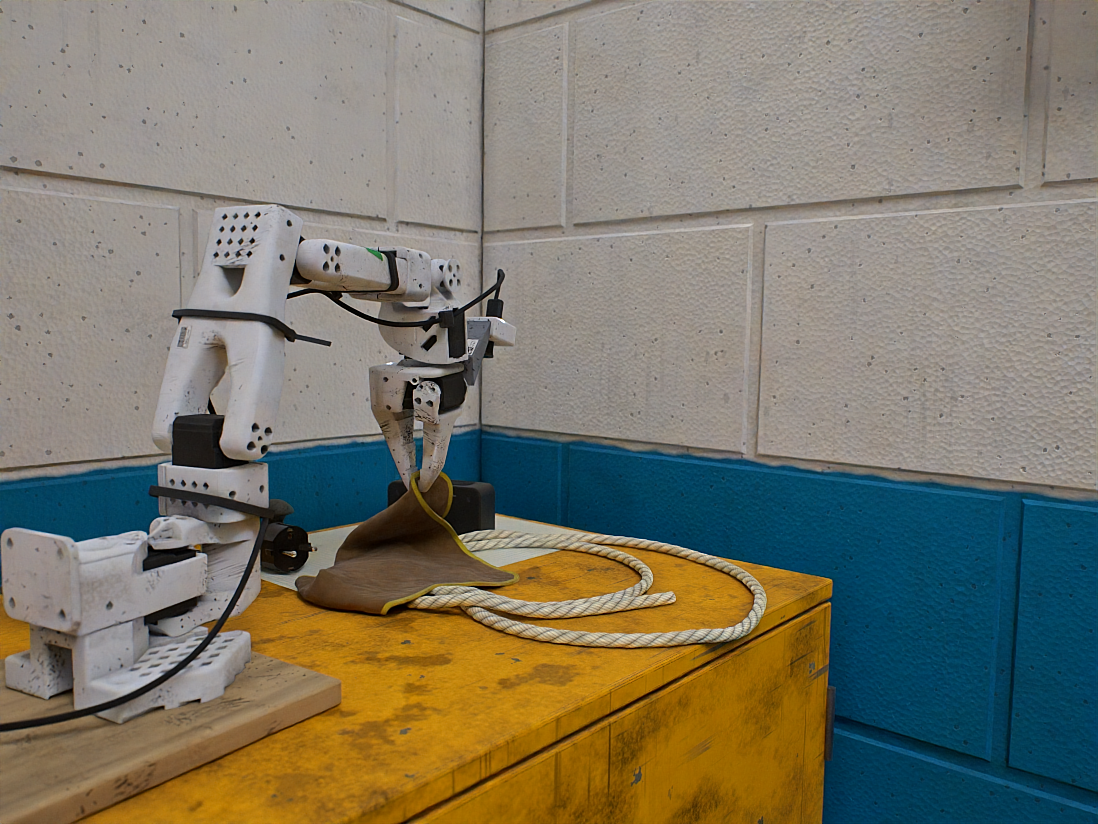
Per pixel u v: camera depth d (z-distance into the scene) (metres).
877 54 0.735
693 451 0.873
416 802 0.379
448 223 1.000
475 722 0.437
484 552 0.775
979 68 0.686
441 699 0.464
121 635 0.419
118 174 0.723
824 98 0.766
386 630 0.570
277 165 0.832
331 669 0.503
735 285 0.831
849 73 0.751
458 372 0.668
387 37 0.923
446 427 0.664
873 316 0.749
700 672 0.558
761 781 0.633
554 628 0.579
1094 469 0.650
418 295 0.620
